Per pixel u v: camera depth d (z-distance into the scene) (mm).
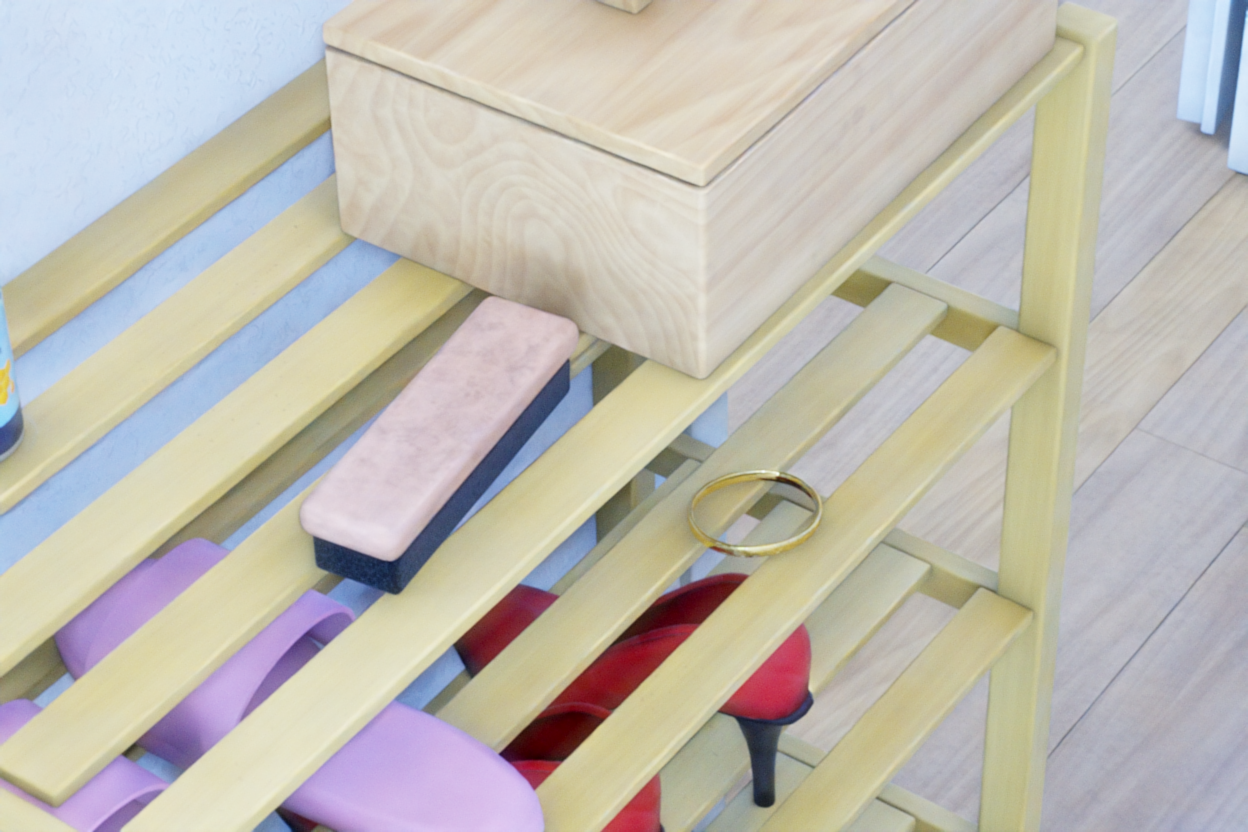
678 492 1545
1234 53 2983
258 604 1223
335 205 1422
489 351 1282
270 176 1530
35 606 1224
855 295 1700
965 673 1704
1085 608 2517
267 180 1529
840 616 1739
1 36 1335
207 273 1385
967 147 1449
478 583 1230
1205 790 2365
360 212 1391
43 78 1367
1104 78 1533
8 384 1276
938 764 2389
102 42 1390
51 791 1149
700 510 1534
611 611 1481
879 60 1354
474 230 1354
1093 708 2432
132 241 1403
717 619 1476
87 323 1454
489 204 1339
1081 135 1544
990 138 1460
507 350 1282
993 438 2677
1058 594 1749
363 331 1352
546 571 1909
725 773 1650
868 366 1617
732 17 1337
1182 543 2573
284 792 1152
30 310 1366
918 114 1407
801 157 1324
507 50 1320
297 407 1314
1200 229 2898
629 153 1274
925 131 1420
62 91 1380
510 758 1592
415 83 1325
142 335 1352
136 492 1274
